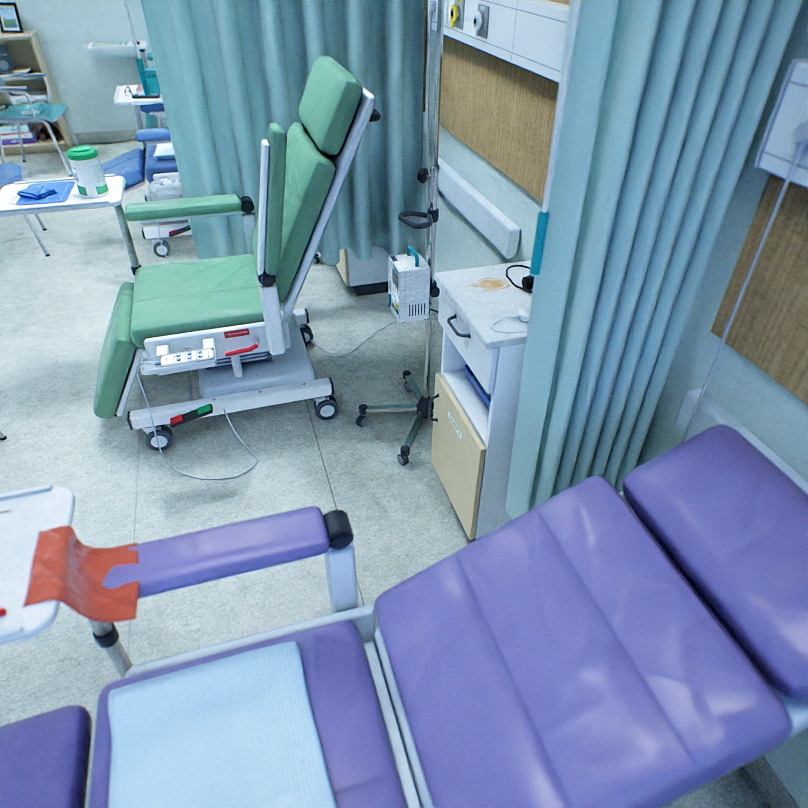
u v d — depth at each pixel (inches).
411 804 42.99
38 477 90.77
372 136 112.63
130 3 203.10
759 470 42.00
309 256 86.42
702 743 33.68
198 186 107.66
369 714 43.75
